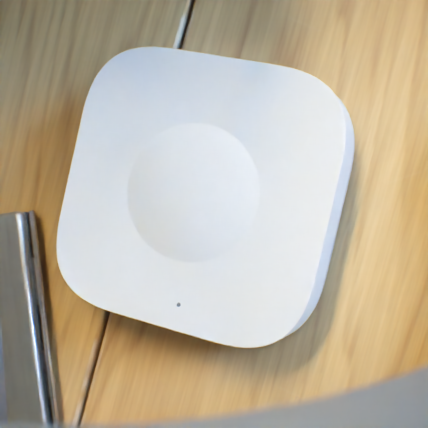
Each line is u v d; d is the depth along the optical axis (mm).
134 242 258
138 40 288
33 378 286
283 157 241
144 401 282
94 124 264
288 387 264
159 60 257
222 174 246
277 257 241
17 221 290
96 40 294
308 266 237
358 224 257
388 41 256
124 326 286
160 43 284
